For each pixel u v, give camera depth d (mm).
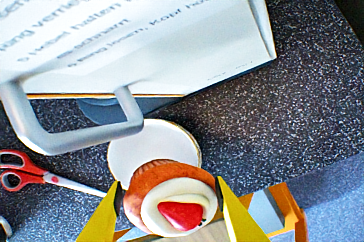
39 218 475
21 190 479
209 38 156
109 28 97
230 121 384
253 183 382
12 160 478
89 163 439
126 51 127
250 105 376
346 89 345
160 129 393
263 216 1032
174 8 101
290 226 1110
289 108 364
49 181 451
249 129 379
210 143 392
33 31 78
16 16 67
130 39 115
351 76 342
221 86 383
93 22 88
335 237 1207
